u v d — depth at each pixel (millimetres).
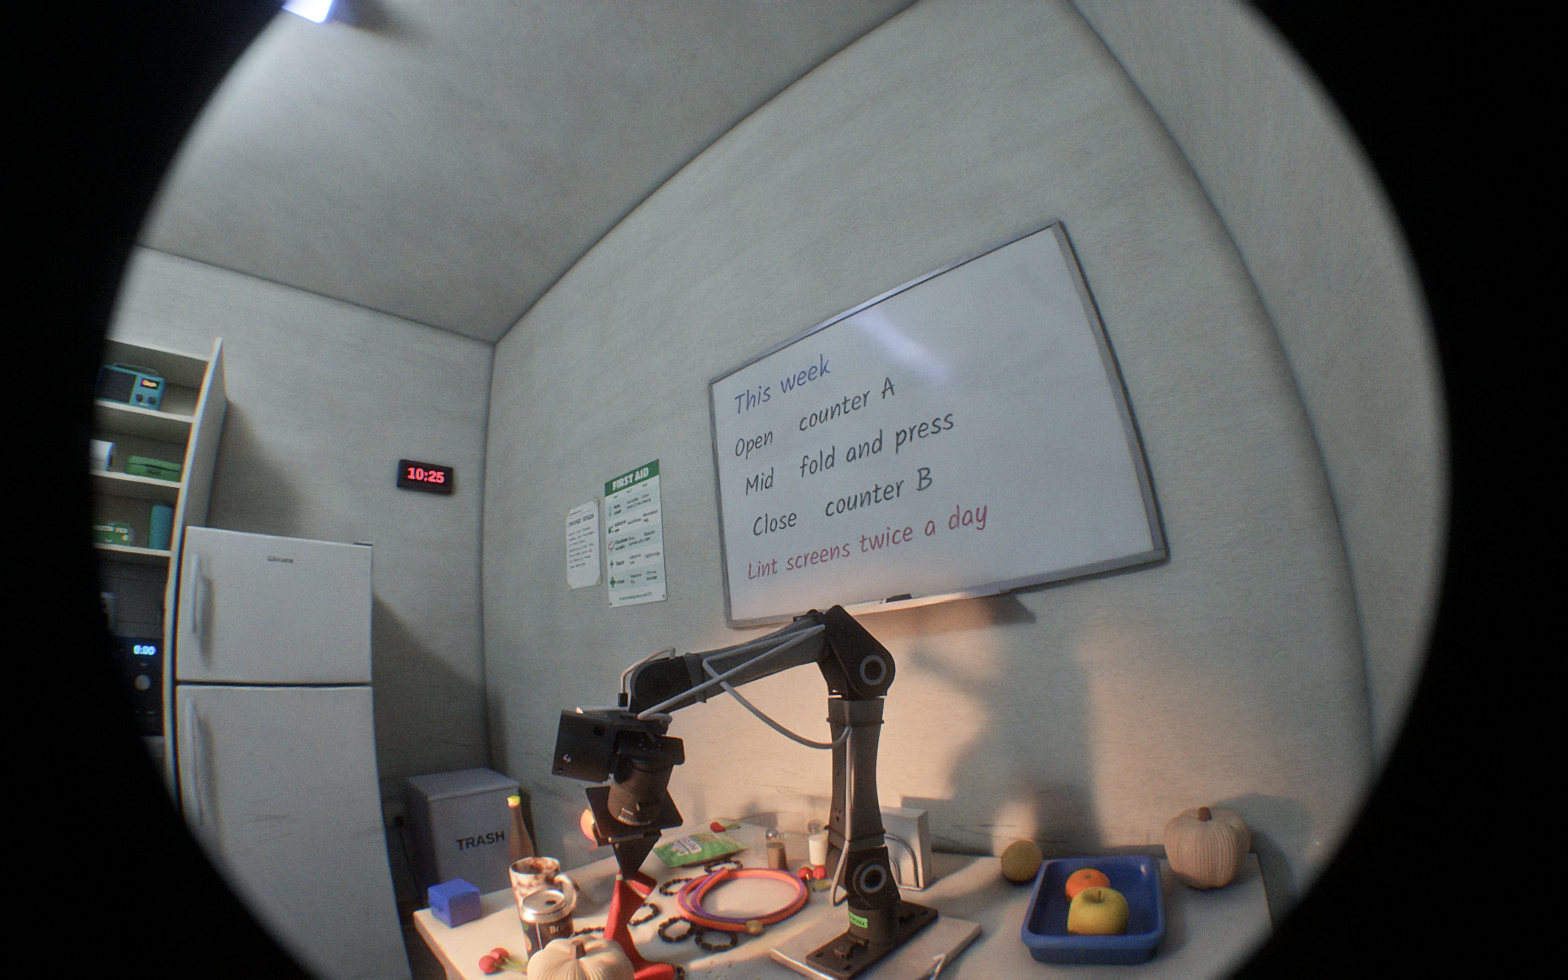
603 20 1131
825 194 1262
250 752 995
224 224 1380
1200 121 557
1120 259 793
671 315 1597
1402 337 281
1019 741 799
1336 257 353
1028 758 783
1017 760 794
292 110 1092
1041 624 814
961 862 764
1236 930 374
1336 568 529
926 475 981
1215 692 617
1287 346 580
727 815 1174
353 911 1037
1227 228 659
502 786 1706
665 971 515
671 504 1459
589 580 1675
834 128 1277
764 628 1189
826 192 1261
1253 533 619
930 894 676
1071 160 861
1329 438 510
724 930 629
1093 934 434
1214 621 638
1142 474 730
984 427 919
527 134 1456
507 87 1270
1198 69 468
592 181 1710
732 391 1350
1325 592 535
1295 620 559
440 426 2312
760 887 775
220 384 1316
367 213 1587
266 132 1121
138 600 1162
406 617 1982
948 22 1076
